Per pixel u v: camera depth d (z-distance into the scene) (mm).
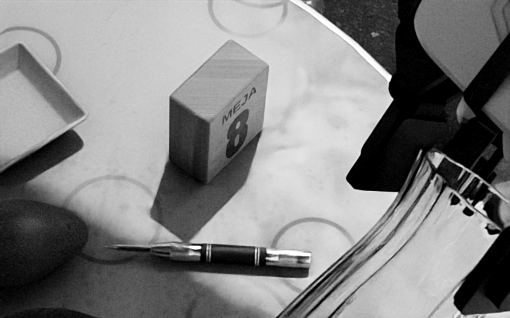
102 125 979
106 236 930
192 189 954
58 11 1033
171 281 914
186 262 922
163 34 1026
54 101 977
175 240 931
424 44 512
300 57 1022
